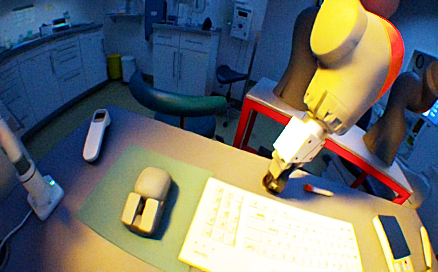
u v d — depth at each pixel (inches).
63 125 49.16
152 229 7.51
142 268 6.56
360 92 6.20
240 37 66.24
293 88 26.02
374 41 4.69
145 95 18.33
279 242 8.63
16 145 4.25
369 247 8.93
